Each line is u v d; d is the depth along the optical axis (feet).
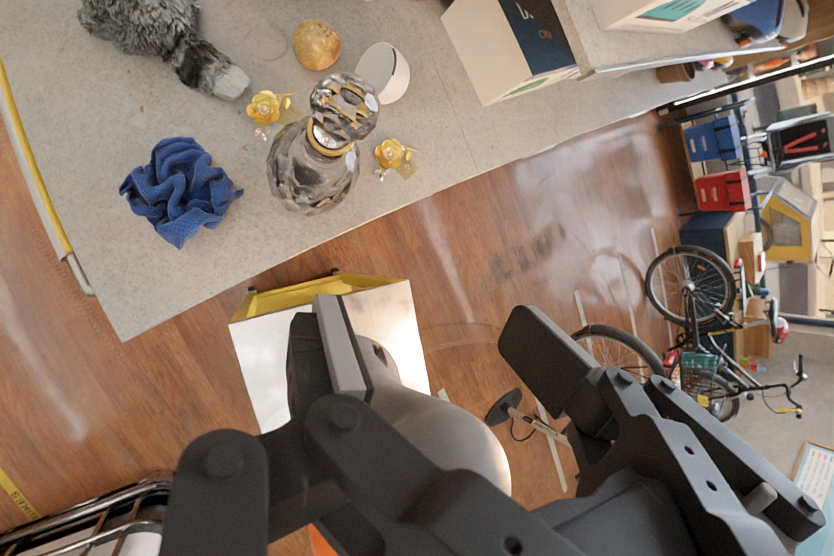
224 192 1.403
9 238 2.854
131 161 1.302
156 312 1.392
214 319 3.980
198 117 1.414
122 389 3.510
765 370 7.962
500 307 5.854
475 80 1.994
